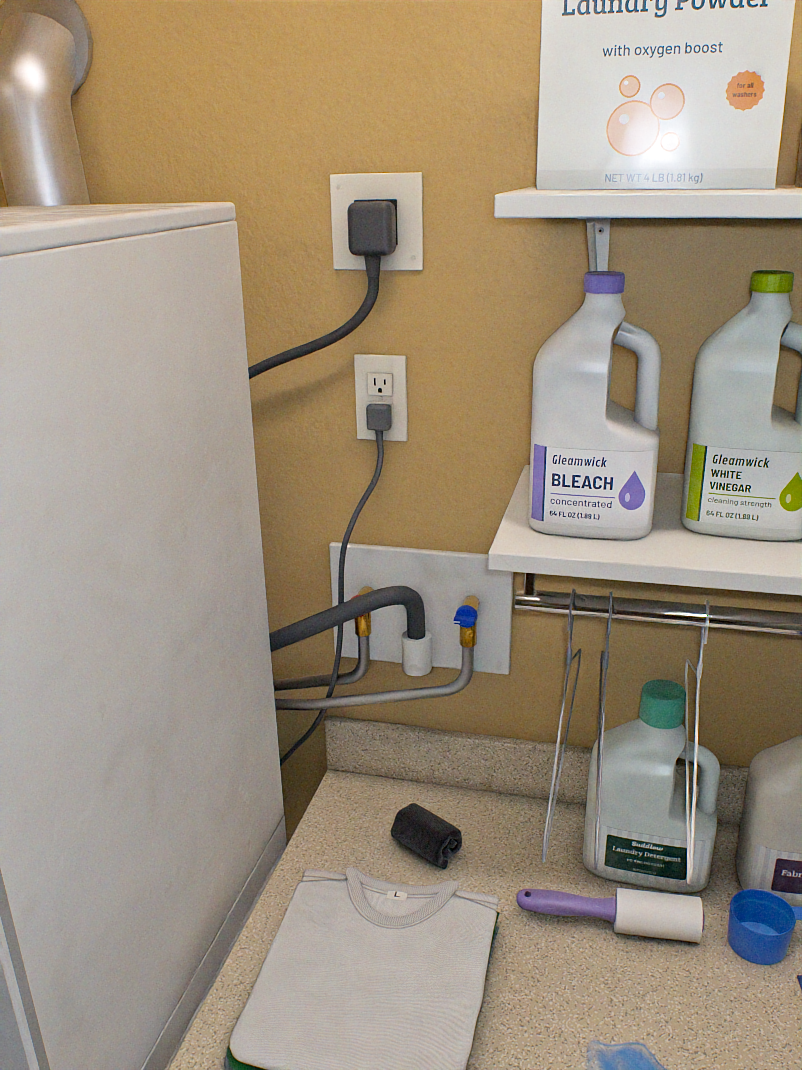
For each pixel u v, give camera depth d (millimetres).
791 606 1185
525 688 1327
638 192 797
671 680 1265
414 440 1229
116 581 856
